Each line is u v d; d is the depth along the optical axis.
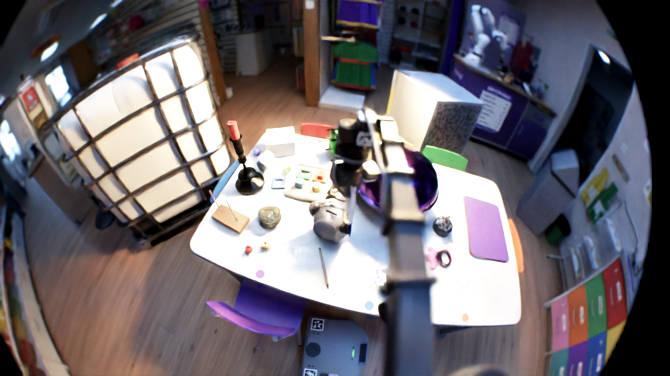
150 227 1.218
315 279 0.629
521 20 1.373
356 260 0.667
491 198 0.810
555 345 0.450
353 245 0.703
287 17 3.825
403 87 1.169
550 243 1.111
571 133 2.395
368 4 1.692
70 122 0.519
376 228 0.743
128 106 0.707
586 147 1.838
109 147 0.744
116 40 2.023
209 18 1.853
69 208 1.214
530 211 1.225
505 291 0.515
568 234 0.890
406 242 0.234
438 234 0.703
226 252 0.687
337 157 0.470
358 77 2.410
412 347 0.154
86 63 2.314
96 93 0.584
